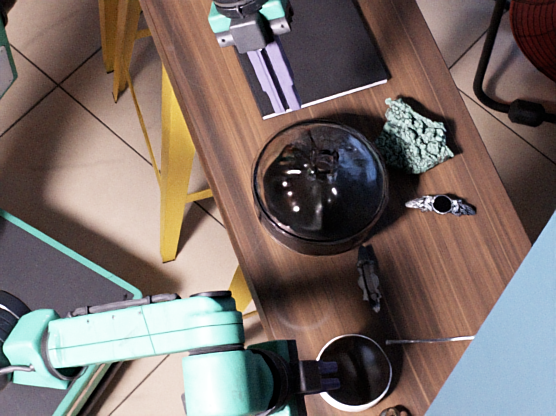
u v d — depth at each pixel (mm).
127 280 2598
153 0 1654
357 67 1620
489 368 801
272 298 1500
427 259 1531
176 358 2539
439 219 1553
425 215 1554
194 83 1608
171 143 2209
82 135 2723
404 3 1674
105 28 2644
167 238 2523
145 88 2777
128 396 2505
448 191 1569
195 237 2645
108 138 2724
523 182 2740
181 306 1208
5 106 2740
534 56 2625
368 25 1658
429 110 1613
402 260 1529
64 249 2358
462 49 2864
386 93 1619
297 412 1288
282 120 1595
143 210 2662
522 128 2792
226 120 1590
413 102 1616
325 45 1630
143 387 2511
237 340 1197
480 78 2699
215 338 1187
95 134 2726
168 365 2532
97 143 2718
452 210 1544
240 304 2035
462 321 1502
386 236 1540
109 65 2762
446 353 1485
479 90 2735
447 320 1501
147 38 2828
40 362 1294
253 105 1601
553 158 2767
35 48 2801
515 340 738
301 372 1274
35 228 2632
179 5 1653
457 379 877
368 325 1493
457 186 1572
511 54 2866
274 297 1500
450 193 1568
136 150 2718
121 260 2615
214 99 1601
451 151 1570
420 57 1643
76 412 2322
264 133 1586
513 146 2773
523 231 1553
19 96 2752
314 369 1294
